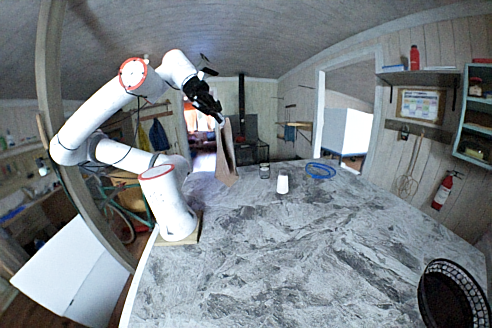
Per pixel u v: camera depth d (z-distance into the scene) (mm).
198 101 270
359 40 786
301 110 2147
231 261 286
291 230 399
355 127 1918
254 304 189
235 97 2657
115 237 453
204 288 205
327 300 190
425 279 146
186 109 4409
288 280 245
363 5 386
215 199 545
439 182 496
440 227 275
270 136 3348
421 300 108
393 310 123
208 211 467
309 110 1932
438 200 465
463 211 310
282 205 524
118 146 259
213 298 188
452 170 381
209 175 779
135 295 124
